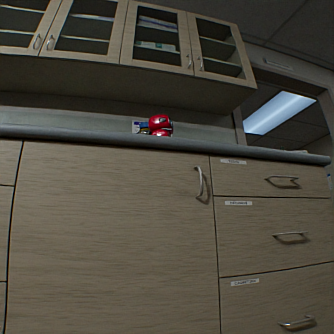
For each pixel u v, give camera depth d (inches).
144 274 23.21
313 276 28.58
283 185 32.10
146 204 25.88
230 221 27.97
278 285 26.76
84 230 23.13
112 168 26.19
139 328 21.01
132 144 27.36
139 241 24.29
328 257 30.31
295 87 85.80
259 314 24.80
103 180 25.46
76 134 25.38
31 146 24.39
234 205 28.85
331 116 84.07
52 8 45.33
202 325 22.73
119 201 25.17
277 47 83.31
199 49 52.50
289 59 86.00
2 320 17.90
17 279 19.58
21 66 42.15
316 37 76.74
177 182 27.80
